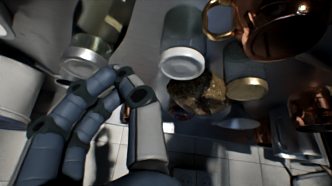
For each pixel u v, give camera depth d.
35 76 0.470
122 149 0.643
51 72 0.409
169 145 0.687
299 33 0.170
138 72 0.459
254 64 0.376
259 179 0.711
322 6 0.151
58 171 0.091
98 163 0.606
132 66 0.436
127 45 0.364
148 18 0.293
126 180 0.057
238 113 0.539
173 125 0.702
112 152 0.630
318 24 0.159
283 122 0.530
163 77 0.469
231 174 0.694
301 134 0.495
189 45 0.344
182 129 0.703
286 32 0.170
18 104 0.421
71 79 0.439
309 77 0.398
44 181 0.073
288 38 0.177
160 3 0.265
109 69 0.110
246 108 0.603
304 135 0.492
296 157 0.562
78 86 0.103
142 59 0.404
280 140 0.518
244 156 0.738
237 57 0.361
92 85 0.105
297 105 0.429
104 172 0.599
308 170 0.778
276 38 0.178
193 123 0.725
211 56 0.367
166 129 0.689
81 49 0.147
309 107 0.408
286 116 0.532
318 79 0.402
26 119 0.458
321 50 0.319
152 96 0.092
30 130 0.090
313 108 0.403
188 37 0.324
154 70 0.442
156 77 0.473
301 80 0.412
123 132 0.668
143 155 0.070
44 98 0.635
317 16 0.152
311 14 0.151
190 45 0.343
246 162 0.729
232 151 0.735
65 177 0.089
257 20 0.168
